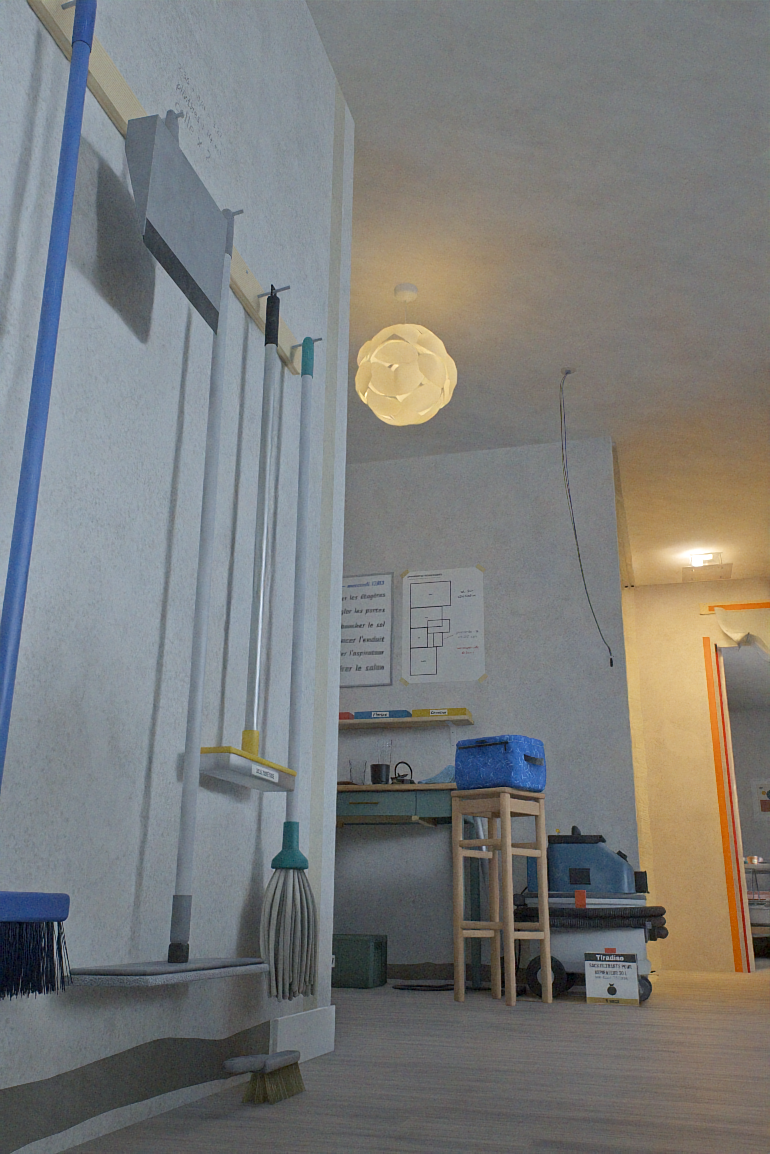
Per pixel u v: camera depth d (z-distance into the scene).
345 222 2.836
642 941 3.838
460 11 2.645
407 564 5.010
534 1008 3.357
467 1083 1.813
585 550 4.779
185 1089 1.579
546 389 4.498
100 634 1.432
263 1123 1.439
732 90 2.883
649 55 2.770
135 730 1.506
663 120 2.990
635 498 5.645
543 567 4.810
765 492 5.541
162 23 1.786
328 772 2.342
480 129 3.030
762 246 3.535
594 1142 1.360
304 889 1.859
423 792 4.244
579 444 4.956
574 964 3.782
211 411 1.707
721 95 2.900
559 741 4.534
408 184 3.258
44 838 1.272
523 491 4.960
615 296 3.823
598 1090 1.772
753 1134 1.443
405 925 4.470
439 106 2.948
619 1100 1.680
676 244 3.528
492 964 3.759
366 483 5.217
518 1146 1.324
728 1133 1.444
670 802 6.608
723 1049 2.398
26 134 1.353
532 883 3.944
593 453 4.921
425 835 4.568
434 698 4.756
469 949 4.365
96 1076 1.346
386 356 3.518
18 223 1.318
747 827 10.845
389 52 2.770
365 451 5.127
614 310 3.910
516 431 4.890
